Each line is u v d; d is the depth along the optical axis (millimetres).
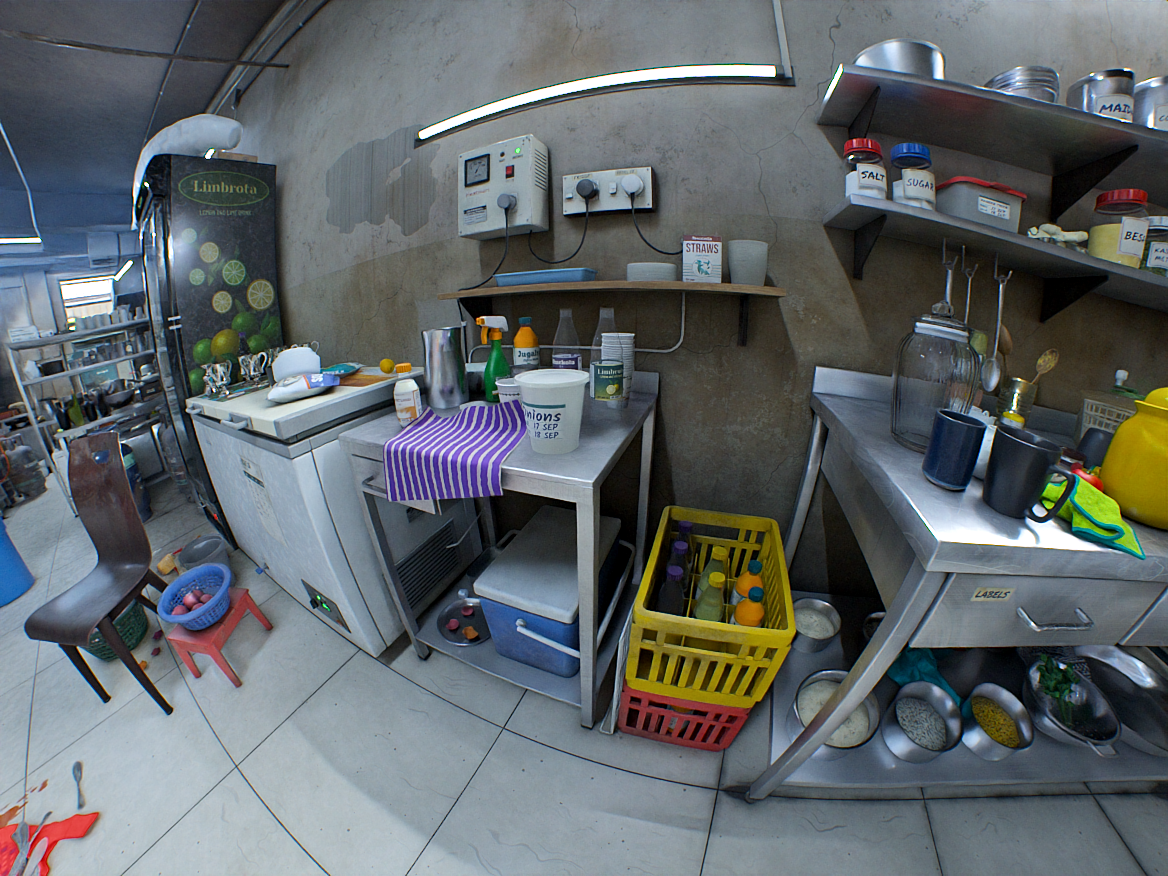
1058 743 276
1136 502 166
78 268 2168
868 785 416
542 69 767
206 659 776
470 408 777
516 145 792
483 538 1495
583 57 717
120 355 1725
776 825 486
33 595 627
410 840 473
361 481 754
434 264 1135
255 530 1033
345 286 1327
